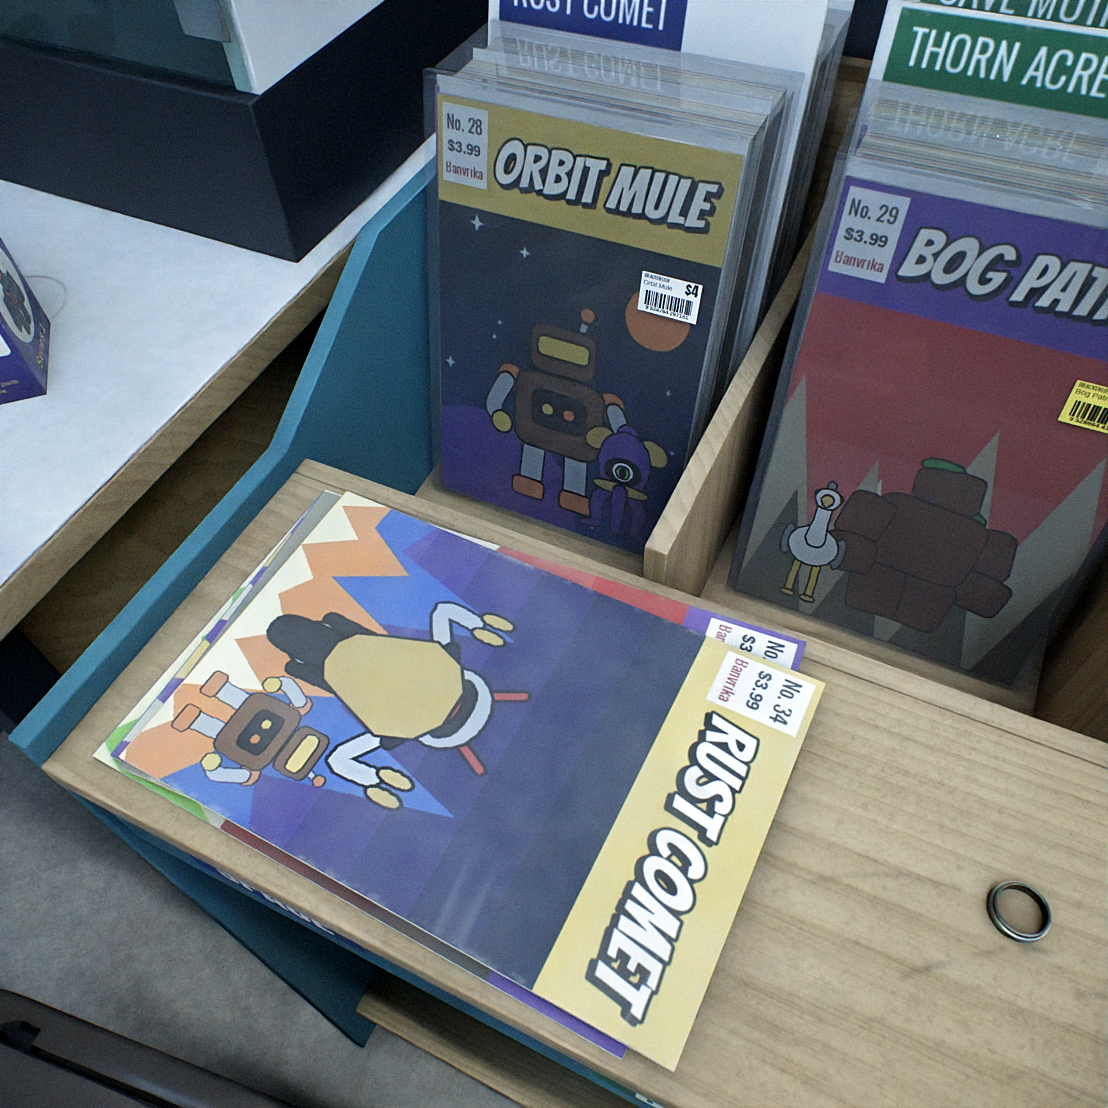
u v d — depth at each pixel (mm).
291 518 490
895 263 436
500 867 360
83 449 472
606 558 616
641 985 332
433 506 492
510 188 500
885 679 417
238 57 475
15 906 1087
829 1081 322
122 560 541
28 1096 433
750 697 401
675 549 450
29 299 509
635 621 428
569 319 531
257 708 408
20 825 1148
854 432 494
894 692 413
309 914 371
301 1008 1007
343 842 369
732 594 594
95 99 532
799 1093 320
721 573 605
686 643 419
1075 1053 324
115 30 538
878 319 454
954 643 542
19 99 562
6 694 483
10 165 616
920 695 412
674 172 457
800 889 362
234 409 588
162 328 529
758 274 543
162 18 546
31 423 485
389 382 574
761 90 476
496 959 340
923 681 416
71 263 572
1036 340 428
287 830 373
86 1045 448
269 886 371
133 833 487
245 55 472
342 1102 951
